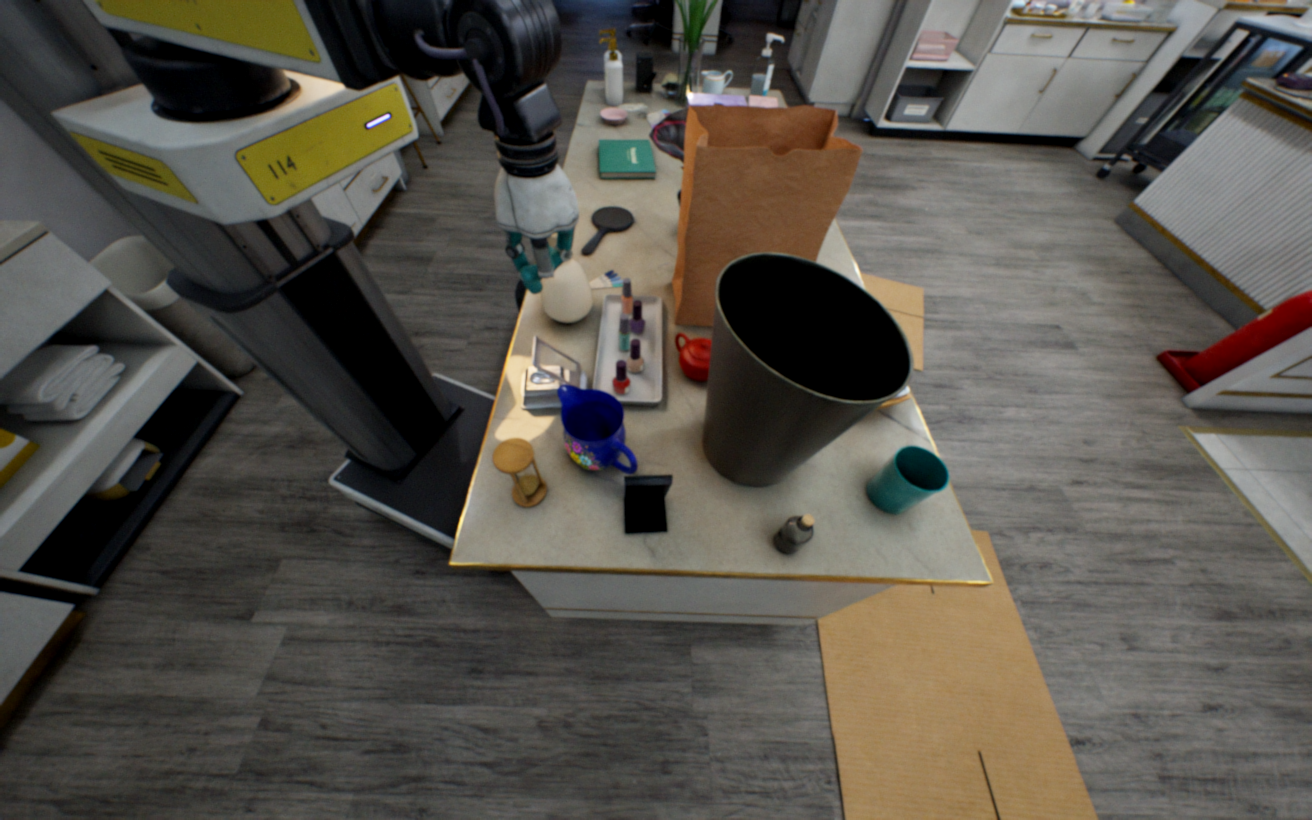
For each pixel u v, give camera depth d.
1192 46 2.698
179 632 1.220
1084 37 2.819
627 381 0.776
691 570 0.612
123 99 0.506
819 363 0.630
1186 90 2.933
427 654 1.211
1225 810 1.077
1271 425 1.813
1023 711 1.179
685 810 1.040
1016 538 1.477
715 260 0.773
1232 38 2.662
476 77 0.343
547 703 1.155
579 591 0.915
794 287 0.587
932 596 1.348
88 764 1.049
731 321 0.623
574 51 4.327
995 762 1.111
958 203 2.815
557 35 0.348
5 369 1.057
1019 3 2.834
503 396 0.780
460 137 3.109
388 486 1.234
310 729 1.104
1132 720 1.181
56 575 1.268
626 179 1.263
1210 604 1.371
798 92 3.887
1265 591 1.402
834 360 0.602
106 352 1.434
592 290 0.963
